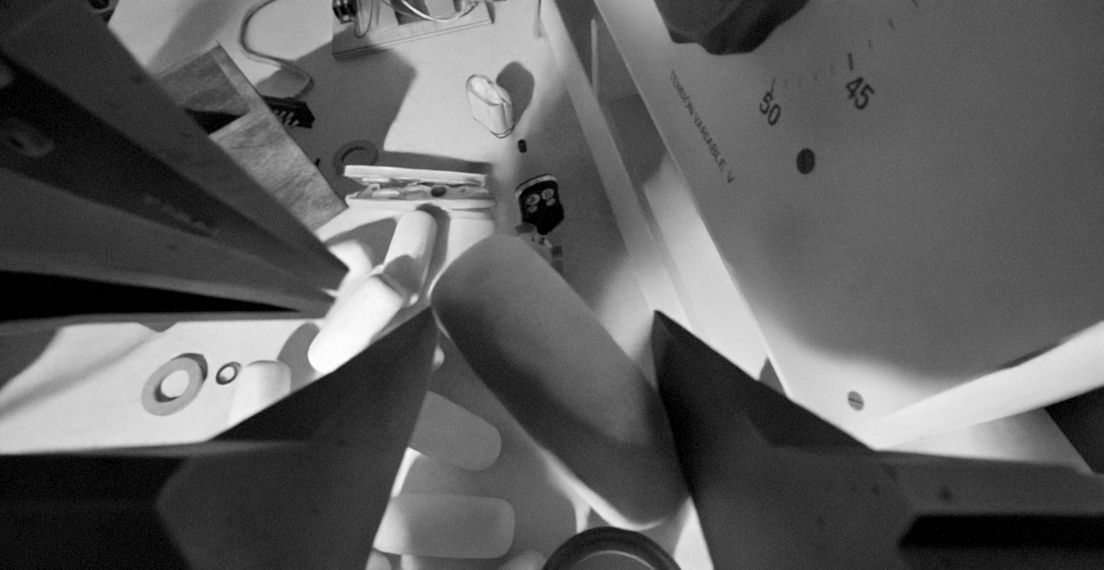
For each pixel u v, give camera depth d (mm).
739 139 202
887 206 136
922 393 135
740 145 202
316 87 519
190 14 622
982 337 116
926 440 288
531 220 359
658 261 314
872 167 139
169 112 79
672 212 330
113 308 83
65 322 83
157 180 81
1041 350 106
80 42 73
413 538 259
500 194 417
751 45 150
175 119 79
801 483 66
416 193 406
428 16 544
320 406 80
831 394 171
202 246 77
